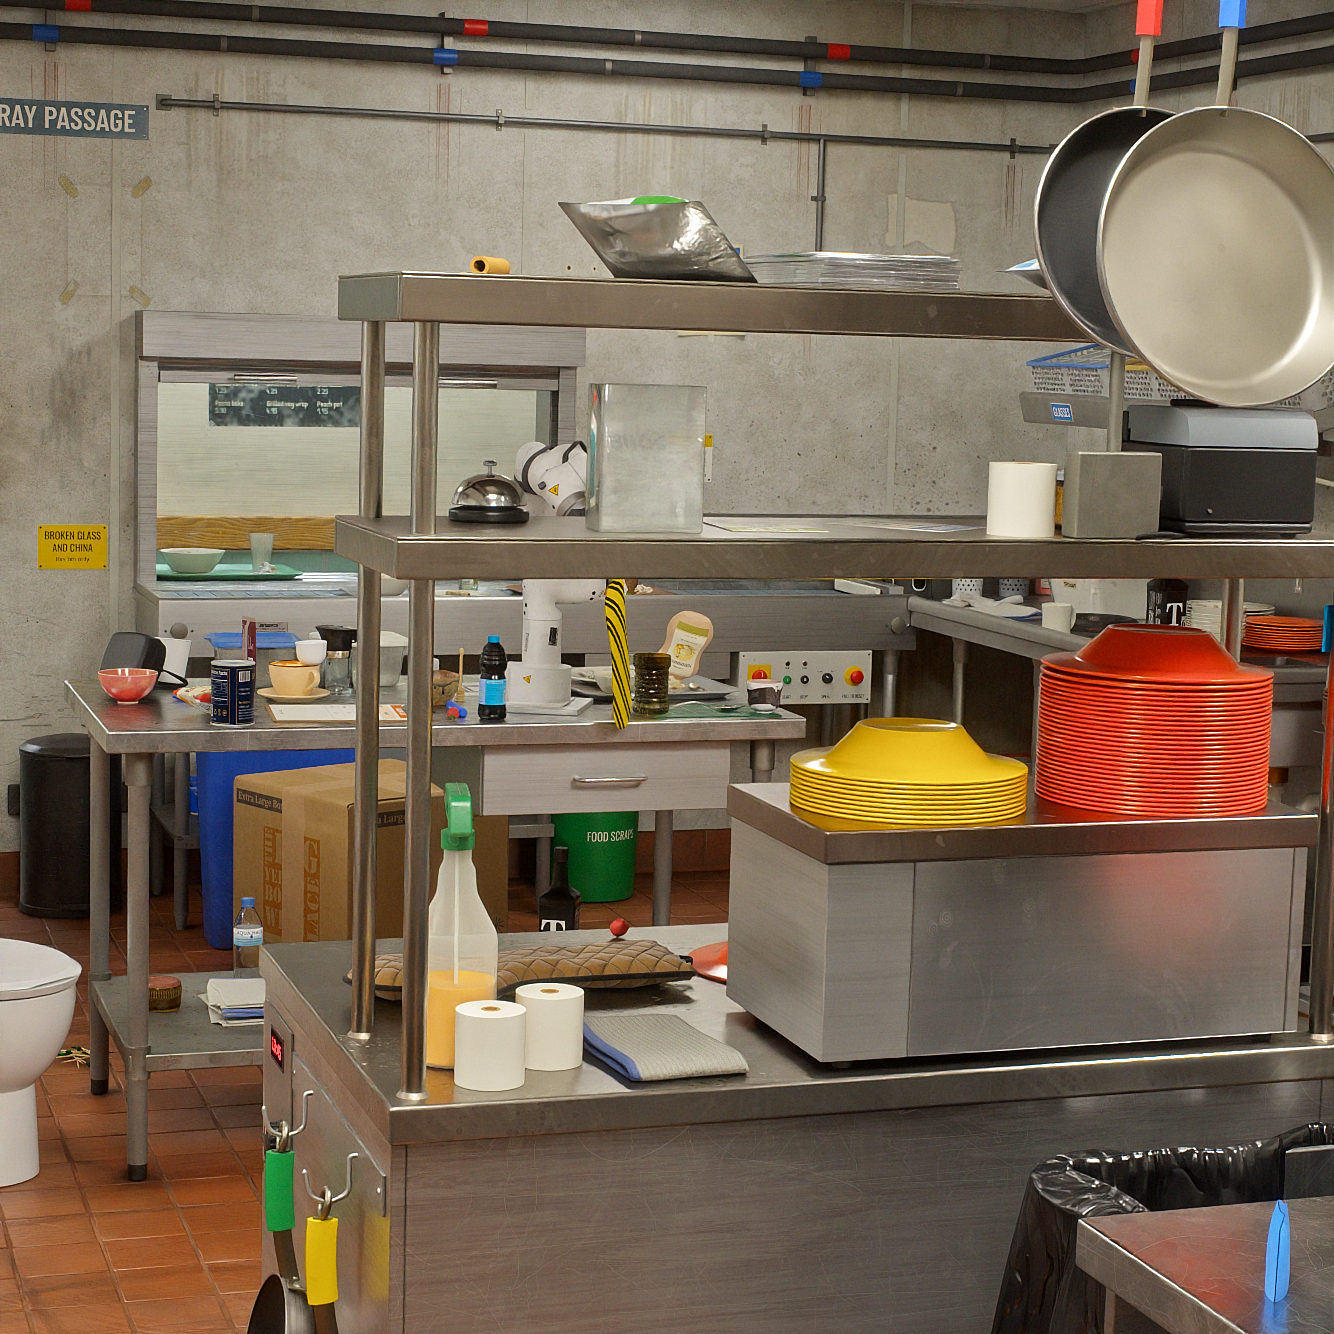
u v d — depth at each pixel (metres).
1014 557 2.809
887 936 2.828
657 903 6.185
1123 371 2.837
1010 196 8.571
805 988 2.860
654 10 8.124
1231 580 3.193
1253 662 7.053
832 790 2.871
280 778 6.879
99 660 7.828
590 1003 3.095
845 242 8.411
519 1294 2.732
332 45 7.746
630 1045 2.855
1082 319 2.522
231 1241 4.914
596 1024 2.932
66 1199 5.123
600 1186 2.746
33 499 7.712
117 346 7.733
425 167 7.959
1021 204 8.587
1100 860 2.898
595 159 8.121
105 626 7.822
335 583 8.108
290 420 9.779
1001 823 2.862
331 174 7.872
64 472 7.731
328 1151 2.968
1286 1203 2.216
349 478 9.875
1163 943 2.936
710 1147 2.780
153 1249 4.859
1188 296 2.415
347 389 9.831
